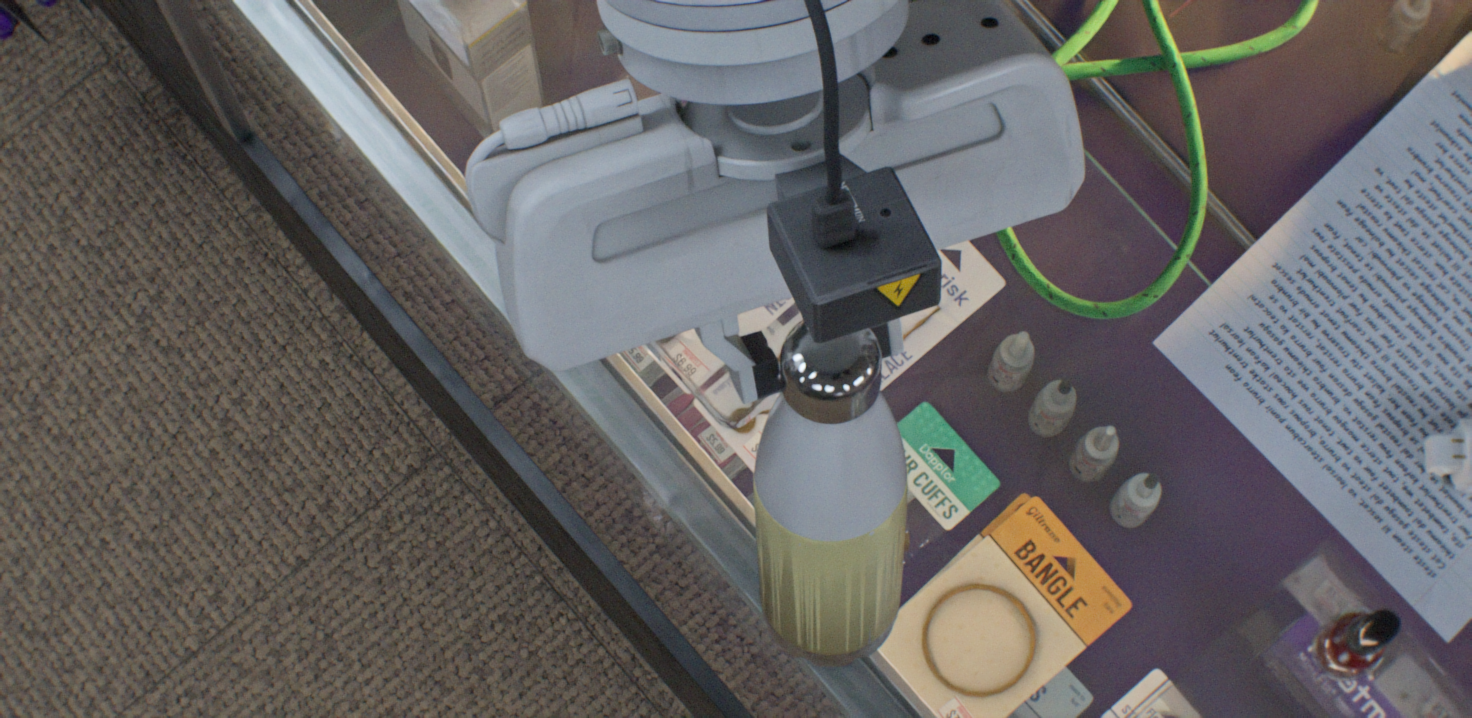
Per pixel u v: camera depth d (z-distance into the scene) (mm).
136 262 2156
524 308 772
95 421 2116
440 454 2110
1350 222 1201
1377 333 1186
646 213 767
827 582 909
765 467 869
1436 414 1174
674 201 768
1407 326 1187
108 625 2066
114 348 2134
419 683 2055
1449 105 1219
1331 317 1188
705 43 706
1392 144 1213
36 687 2051
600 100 751
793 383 811
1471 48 1228
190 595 2074
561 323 778
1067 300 1181
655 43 715
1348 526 1159
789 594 931
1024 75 769
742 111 774
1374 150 1212
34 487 2099
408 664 2059
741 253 785
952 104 764
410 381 1999
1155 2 1221
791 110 770
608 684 2056
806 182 746
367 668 2058
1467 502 1162
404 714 2047
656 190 760
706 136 770
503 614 2072
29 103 2198
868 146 780
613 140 761
